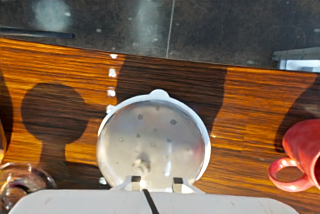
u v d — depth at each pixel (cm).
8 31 95.8
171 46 128.9
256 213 19.3
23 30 102.4
